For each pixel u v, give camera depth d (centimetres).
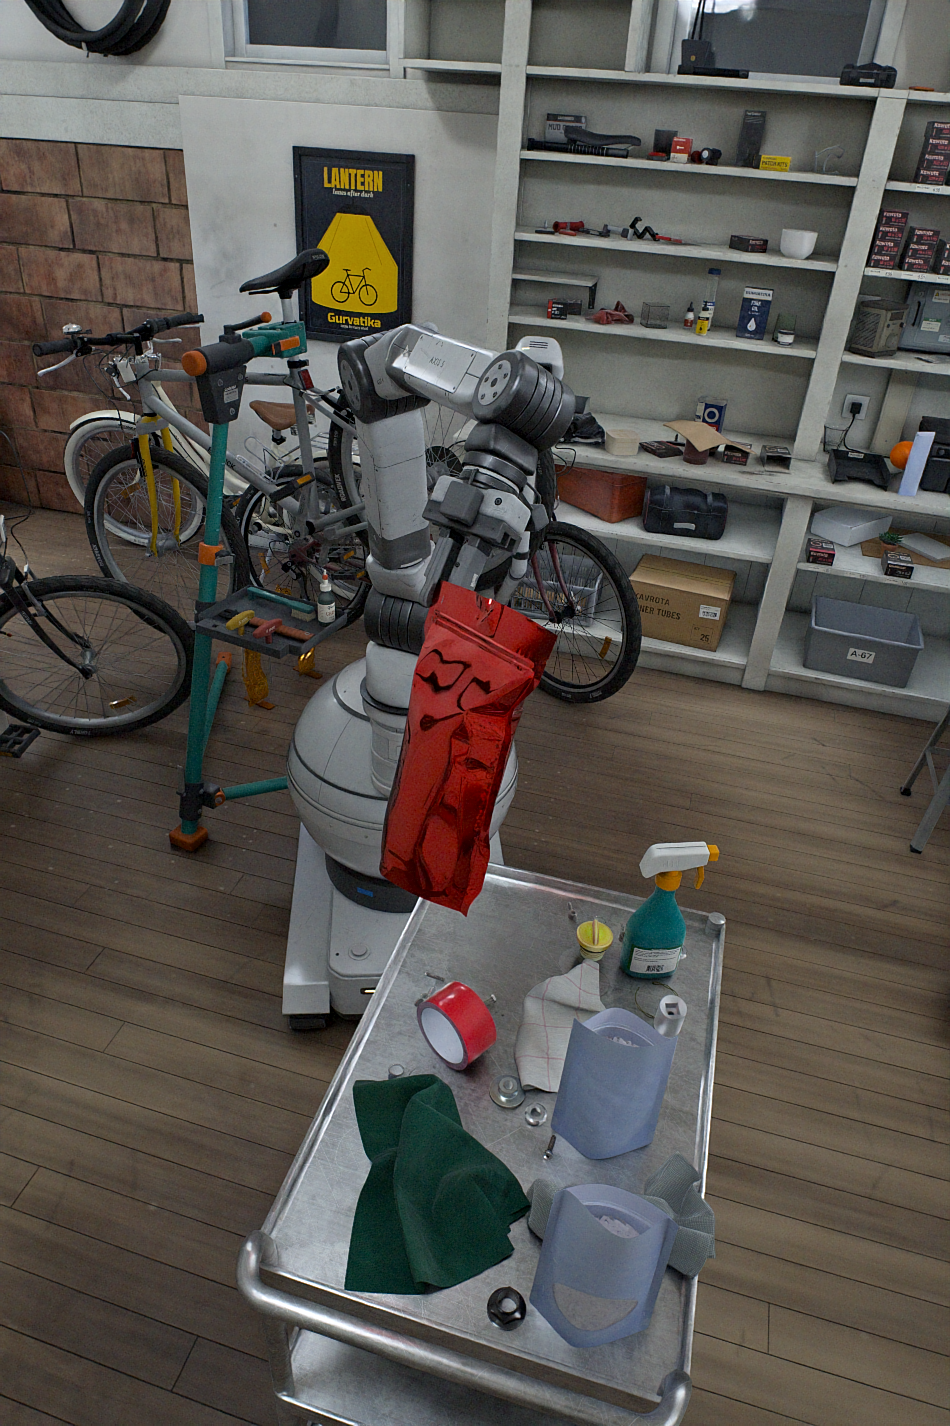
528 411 91.7
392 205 343.7
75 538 435.2
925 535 354.0
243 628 220.3
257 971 225.4
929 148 277.5
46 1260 166.2
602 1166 105.4
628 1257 80.9
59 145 367.0
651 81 287.9
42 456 447.0
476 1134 107.8
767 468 320.6
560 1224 84.3
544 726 323.8
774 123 305.4
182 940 232.2
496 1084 112.9
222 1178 181.4
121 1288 163.1
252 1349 156.3
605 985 127.7
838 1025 221.8
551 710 332.8
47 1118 189.6
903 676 338.8
